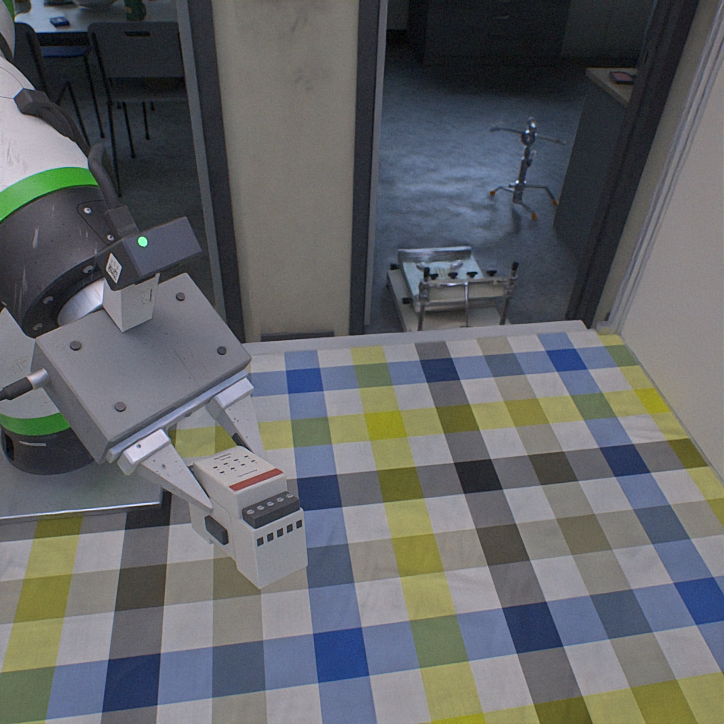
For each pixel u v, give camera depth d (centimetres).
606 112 258.4
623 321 110.7
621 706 66.0
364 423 94.4
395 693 66.2
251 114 177.9
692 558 79.5
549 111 432.3
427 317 244.8
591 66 512.6
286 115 179.5
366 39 168.2
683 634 72.1
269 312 223.2
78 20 293.4
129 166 345.1
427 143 383.2
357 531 80.6
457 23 471.4
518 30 480.8
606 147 260.5
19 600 71.8
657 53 186.1
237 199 193.9
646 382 103.6
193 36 165.6
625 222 218.7
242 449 43.3
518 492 86.2
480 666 68.6
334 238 207.7
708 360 90.2
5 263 39.4
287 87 174.5
